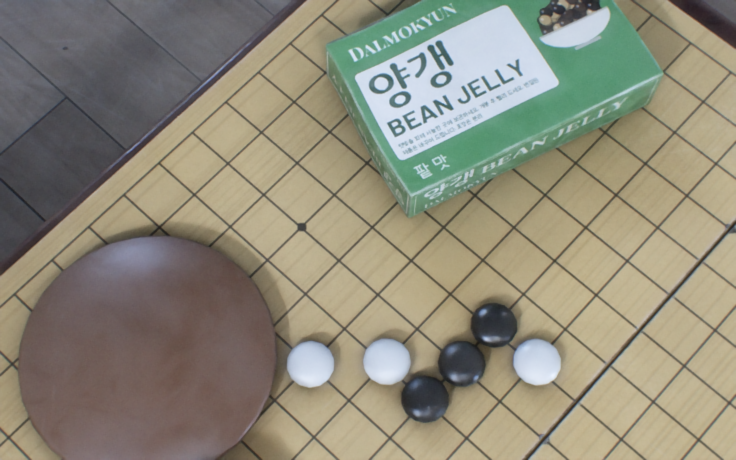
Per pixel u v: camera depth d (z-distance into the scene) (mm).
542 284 546
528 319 540
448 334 537
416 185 534
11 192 851
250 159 570
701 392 527
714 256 551
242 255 552
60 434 509
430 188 536
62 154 862
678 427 522
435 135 544
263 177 567
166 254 538
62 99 879
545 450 518
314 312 541
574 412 524
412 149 541
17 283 547
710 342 536
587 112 549
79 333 520
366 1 603
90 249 553
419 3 568
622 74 554
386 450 518
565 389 528
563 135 560
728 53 592
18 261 551
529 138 543
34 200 848
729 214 559
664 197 563
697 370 531
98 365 514
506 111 548
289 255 552
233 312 527
